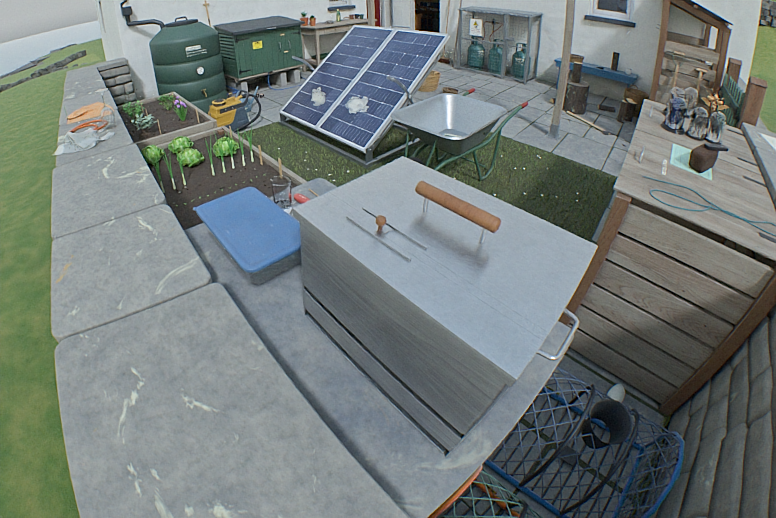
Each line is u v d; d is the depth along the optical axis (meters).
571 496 0.499
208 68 4.358
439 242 0.493
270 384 0.527
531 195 2.151
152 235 0.970
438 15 8.458
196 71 4.272
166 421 0.465
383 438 0.456
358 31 3.981
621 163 2.226
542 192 2.152
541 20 4.360
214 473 0.379
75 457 0.385
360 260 0.488
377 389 0.544
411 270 0.451
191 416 0.475
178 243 0.929
